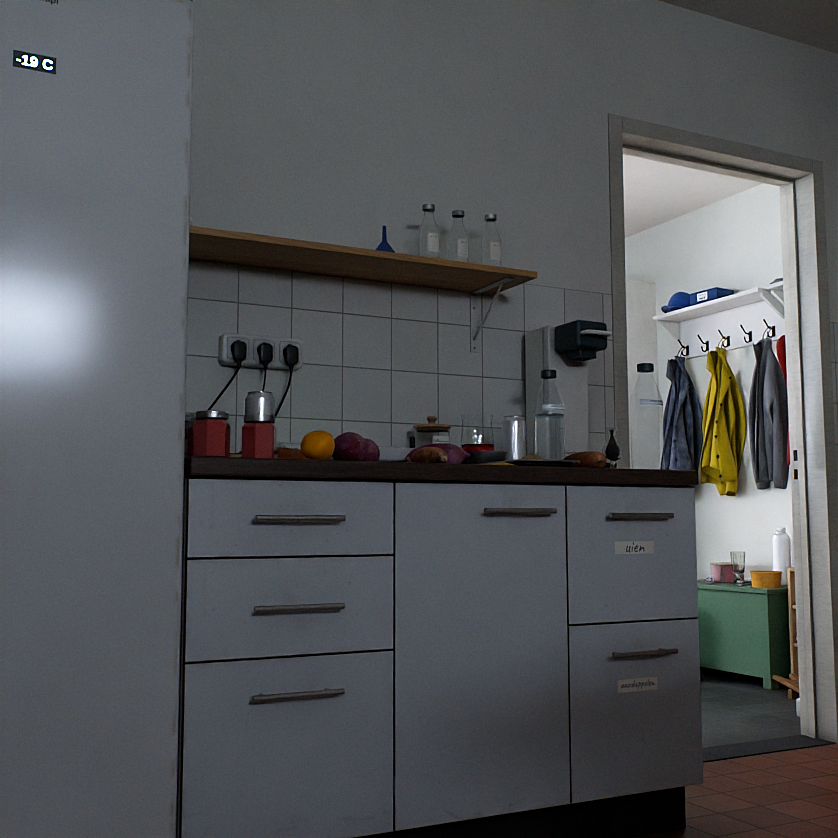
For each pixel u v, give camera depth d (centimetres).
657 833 249.2
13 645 175.3
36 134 185.0
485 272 275.2
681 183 529.7
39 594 178.0
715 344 553.1
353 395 278.6
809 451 366.0
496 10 312.7
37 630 177.3
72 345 184.4
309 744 203.2
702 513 559.1
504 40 313.1
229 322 264.4
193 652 194.4
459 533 223.3
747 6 348.0
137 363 189.5
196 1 268.4
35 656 176.7
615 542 242.5
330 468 209.0
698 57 350.1
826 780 300.0
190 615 194.7
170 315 193.2
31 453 179.5
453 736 218.0
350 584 210.4
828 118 377.7
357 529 212.3
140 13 196.0
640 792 239.1
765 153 359.9
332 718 205.9
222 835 193.7
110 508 184.8
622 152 329.8
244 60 273.1
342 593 209.4
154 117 195.3
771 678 461.6
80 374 184.6
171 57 198.0
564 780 229.8
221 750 195.1
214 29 270.0
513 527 229.8
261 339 263.7
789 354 376.4
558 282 314.0
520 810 223.9
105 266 188.5
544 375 275.3
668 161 357.8
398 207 290.5
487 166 305.9
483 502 226.8
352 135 285.9
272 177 273.6
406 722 213.3
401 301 288.2
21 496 178.1
